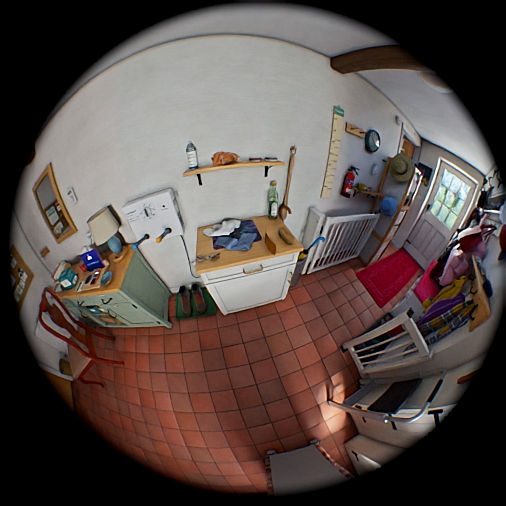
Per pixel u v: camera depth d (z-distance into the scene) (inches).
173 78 9.97
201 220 37.83
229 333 44.08
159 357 33.15
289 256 34.56
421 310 27.29
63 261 18.43
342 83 16.00
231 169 30.88
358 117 24.76
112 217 22.67
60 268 16.15
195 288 53.88
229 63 10.92
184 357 35.39
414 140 29.77
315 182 39.93
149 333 39.29
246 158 29.96
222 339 42.23
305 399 25.61
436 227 44.58
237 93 17.66
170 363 32.53
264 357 37.91
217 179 31.54
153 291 39.47
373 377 22.66
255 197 38.31
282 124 25.50
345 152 34.03
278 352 39.12
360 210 55.87
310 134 28.51
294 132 27.54
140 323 35.65
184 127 20.08
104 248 29.26
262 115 22.98
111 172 18.29
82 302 18.68
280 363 36.16
